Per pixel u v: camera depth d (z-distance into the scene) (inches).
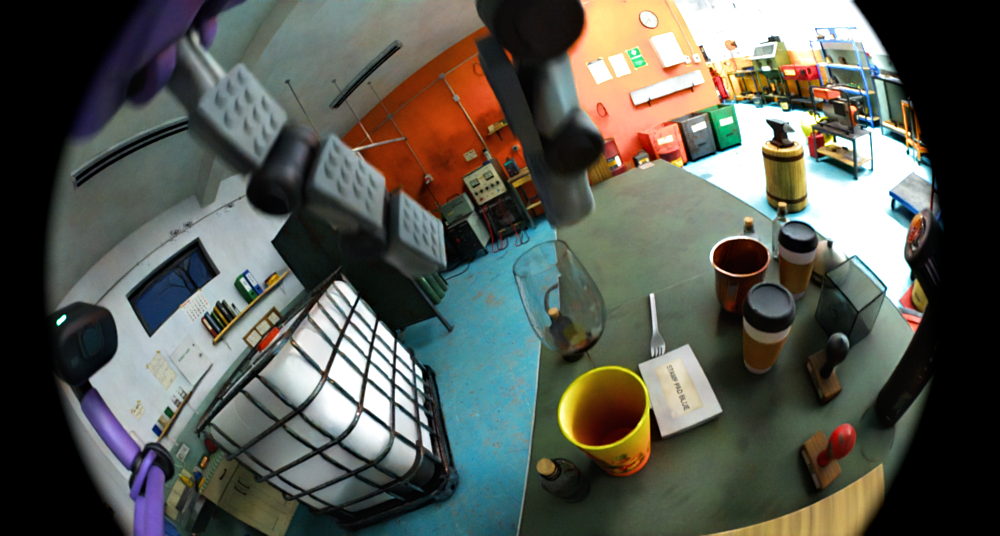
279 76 55.17
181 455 32.02
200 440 43.00
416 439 48.48
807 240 6.73
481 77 125.02
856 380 3.27
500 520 36.60
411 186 169.77
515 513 36.83
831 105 27.68
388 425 43.49
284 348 33.75
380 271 95.45
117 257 27.02
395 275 95.05
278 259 101.36
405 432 46.87
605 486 8.80
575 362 15.89
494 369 74.27
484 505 40.69
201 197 63.87
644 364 12.30
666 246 20.16
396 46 83.69
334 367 40.35
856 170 26.18
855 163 25.46
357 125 150.07
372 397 45.32
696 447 7.78
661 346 13.00
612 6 86.47
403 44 88.88
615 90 115.17
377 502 41.98
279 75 54.70
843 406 3.33
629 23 90.18
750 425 6.72
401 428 46.68
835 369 4.66
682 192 25.35
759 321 6.78
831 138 41.19
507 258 135.13
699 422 8.19
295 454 32.90
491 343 85.18
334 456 35.24
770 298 6.90
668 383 10.60
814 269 7.94
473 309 110.21
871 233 18.99
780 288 6.80
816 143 46.13
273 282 90.08
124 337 26.48
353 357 48.45
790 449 4.51
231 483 38.38
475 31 109.36
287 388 30.13
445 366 87.33
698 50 86.12
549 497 9.61
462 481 47.70
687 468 7.32
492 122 139.09
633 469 8.26
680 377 10.42
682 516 5.79
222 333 62.77
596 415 10.05
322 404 33.32
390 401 49.99
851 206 27.99
